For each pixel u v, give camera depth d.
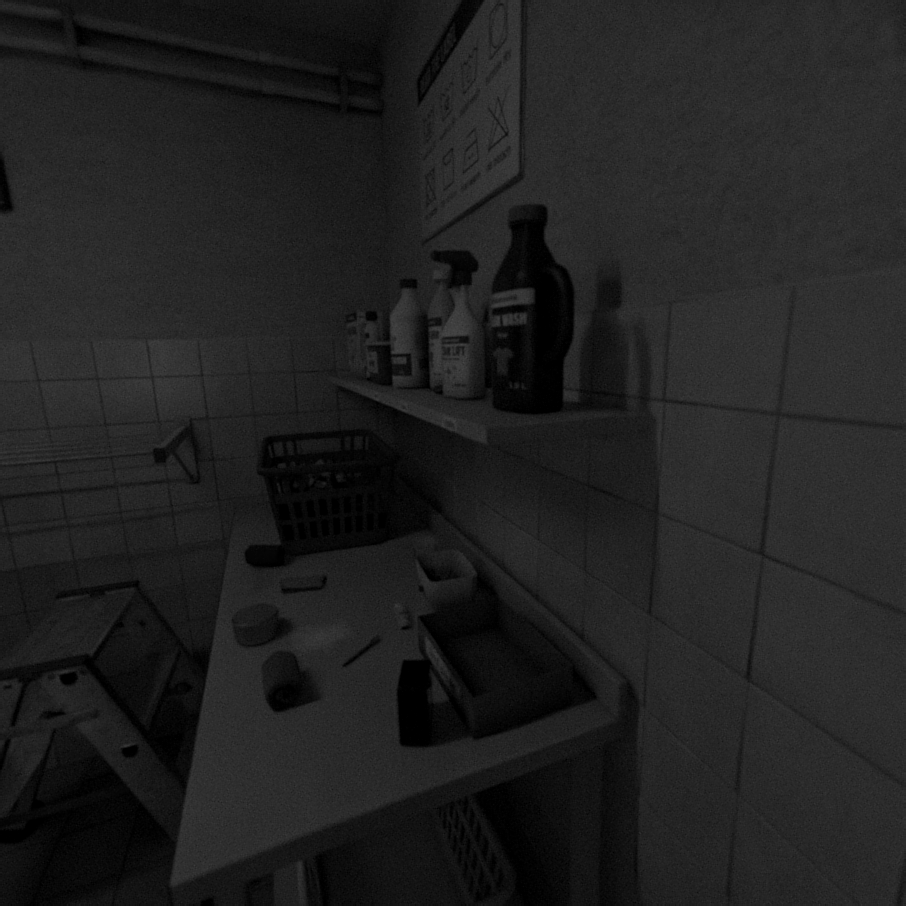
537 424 0.580
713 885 0.635
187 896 0.523
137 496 1.687
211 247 1.641
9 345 1.485
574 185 0.768
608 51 0.673
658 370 0.633
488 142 1.008
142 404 1.642
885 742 0.434
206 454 1.745
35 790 1.480
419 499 1.620
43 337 1.517
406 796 0.608
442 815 1.225
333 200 1.756
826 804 0.488
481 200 1.064
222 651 0.909
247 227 1.670
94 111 1.467
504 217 0.986
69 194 1.479
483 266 1.097
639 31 0.621
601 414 0.641
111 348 1.581
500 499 1.115
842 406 0.436
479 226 1.096
